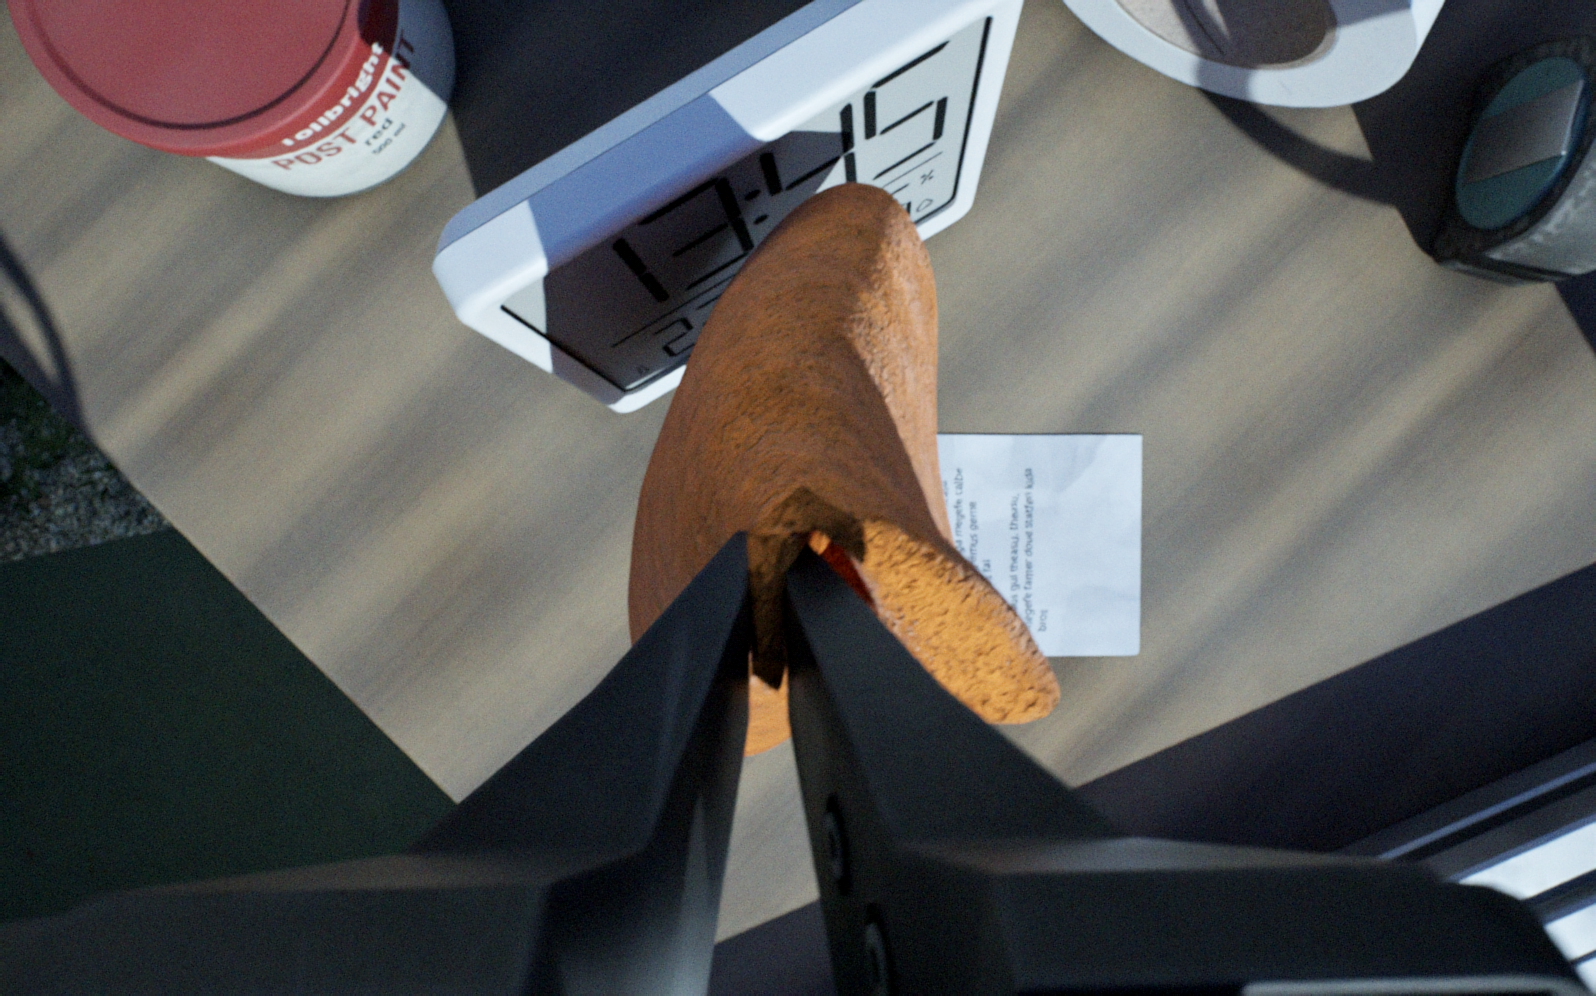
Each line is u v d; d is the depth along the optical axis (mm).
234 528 361
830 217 221
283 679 951
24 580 787
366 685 363
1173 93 362
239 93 278
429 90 336
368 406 360
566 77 358
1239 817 369
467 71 358
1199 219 363
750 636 127
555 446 362
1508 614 368
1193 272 363
